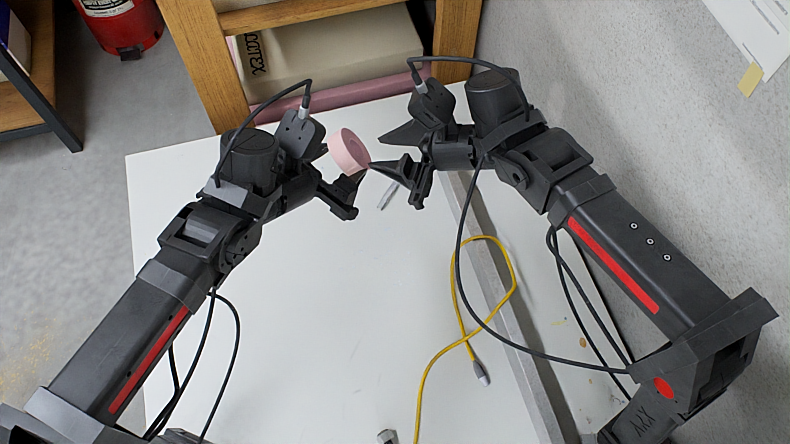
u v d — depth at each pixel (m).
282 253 1.031
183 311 0.550
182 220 0.578
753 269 0.647
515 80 0.572
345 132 0.785
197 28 1.052
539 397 0.852
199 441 0.697
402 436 0.885
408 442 0.881
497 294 0.929
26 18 2.259
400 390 0.918
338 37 1.445
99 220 2.061
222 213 0.595
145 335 0.507
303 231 1.052
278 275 1.011
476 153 0.674
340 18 1.476
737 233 0.658
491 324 0.969
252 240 0.615
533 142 0.607
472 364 0.937
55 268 1.973
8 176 2.148
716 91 0.636
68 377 0.479
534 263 1.022
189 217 0.581
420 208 0.696
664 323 0.524
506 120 0.620
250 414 0.900
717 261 0.704
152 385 0.921
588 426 0.892
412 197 0.693
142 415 1.745
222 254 0.576
